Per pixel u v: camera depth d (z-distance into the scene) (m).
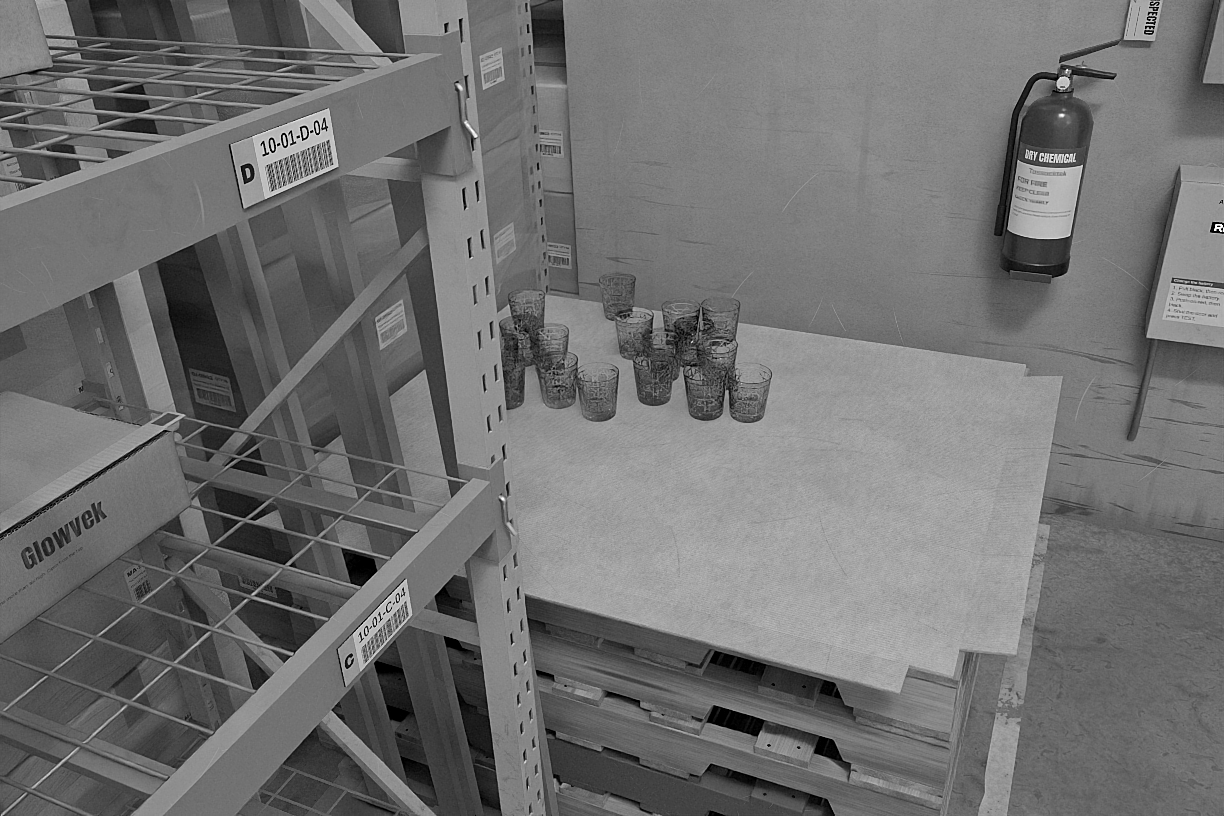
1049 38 2.308
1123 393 2.598
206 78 0.946
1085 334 2.570
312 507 1.162
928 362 2.296
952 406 2.124
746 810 1.773
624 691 1.766
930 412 2.106
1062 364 2.626
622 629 1.690
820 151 2.629
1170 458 2.624
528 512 1.848
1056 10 2.278
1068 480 2.760
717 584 1.656
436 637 1.681
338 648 0.955
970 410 2.107
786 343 2.403
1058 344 2.608
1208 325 2.318
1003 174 2.373
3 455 1.074
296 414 1.529
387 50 1.100
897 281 2.702
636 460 1.986
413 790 2.053
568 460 1.994
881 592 1.626
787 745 1.686
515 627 1.307
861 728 1.588
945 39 2.394
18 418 1.140
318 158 0.817
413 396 2.241
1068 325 2.576
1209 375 2.495
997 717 2.205
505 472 1.211
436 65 0.944
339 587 1.428
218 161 0.728
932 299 2.686
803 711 1.620
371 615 0.995
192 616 1.642
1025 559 1.663
